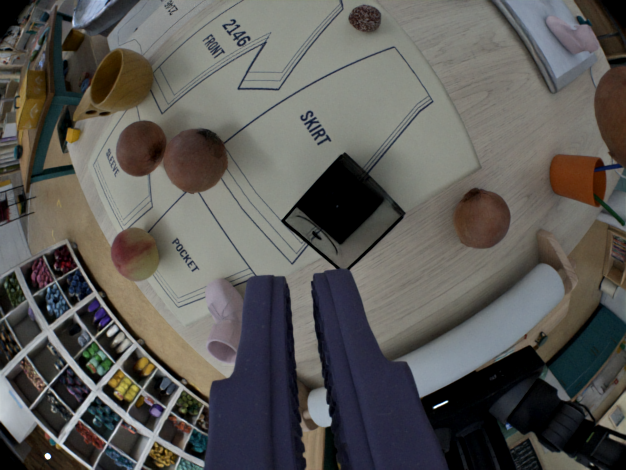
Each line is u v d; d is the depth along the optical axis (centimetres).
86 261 146.0
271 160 23.7
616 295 82.0
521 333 19.4
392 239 26.1
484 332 21.9
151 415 141.3
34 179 47.1
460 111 19.8
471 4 12.2
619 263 81.9
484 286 27.7
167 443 114.0
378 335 31.5
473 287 27.8
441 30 15.6
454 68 17.7
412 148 22.1
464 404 30.0
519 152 20.2
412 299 28.9
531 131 18.7
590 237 101.6
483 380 31.8
